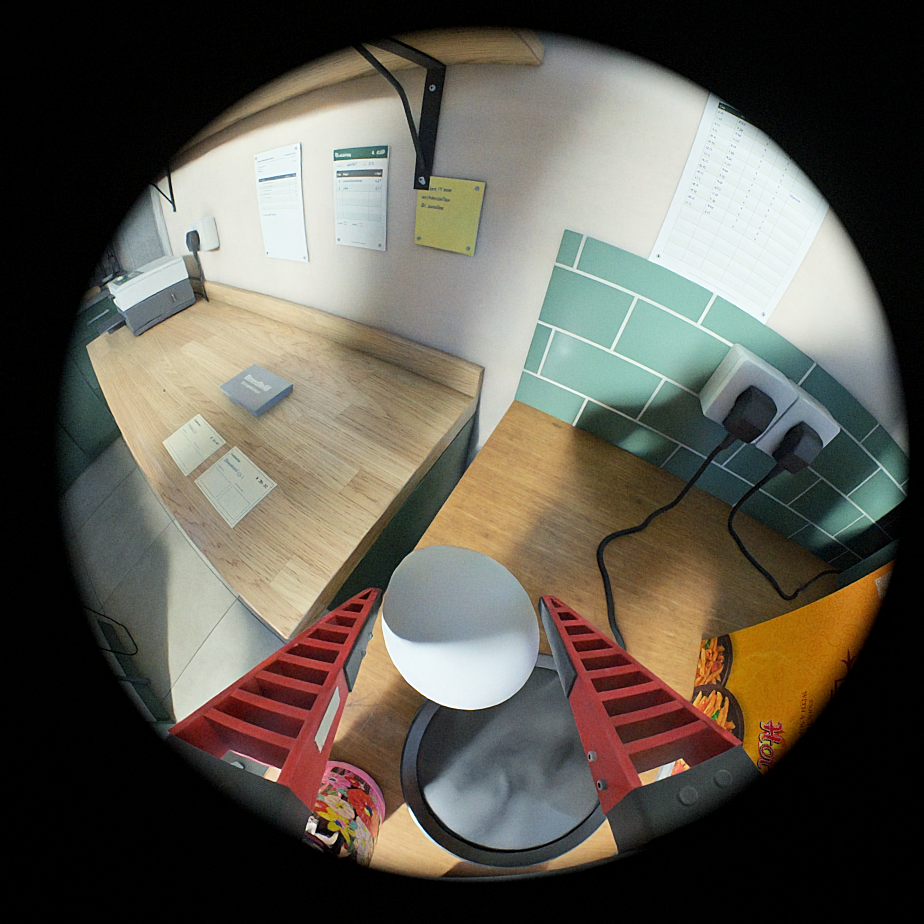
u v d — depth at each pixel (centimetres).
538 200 25.0
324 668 6.2
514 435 39.0
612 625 24.0
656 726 5.1
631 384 34.0
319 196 32.7
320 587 24.5
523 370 39.9
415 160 25.7
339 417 38.7
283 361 45.2
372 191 29.8
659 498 36.0
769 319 21.4
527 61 13.5
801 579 29.7
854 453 21.6
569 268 28.2
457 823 11.5
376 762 14.7
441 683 8.2
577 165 20.9
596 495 34.7
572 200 23.6
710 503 37.0
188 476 28.0
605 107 15.5
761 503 34.2
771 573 30.1
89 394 84.5
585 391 37.7
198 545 23.5
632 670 6.7
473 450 57.6
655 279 24.8
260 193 34.3
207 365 41.9
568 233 25.6
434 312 40.4
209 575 89.8
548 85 15.6
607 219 23.6
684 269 23.1
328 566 26.0
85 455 89.7
